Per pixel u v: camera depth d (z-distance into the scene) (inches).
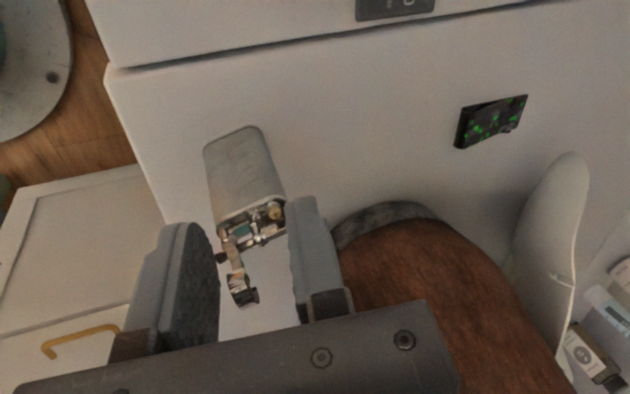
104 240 29.03
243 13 6.29
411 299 7.67
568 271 8.57
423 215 9.82
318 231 4.61
